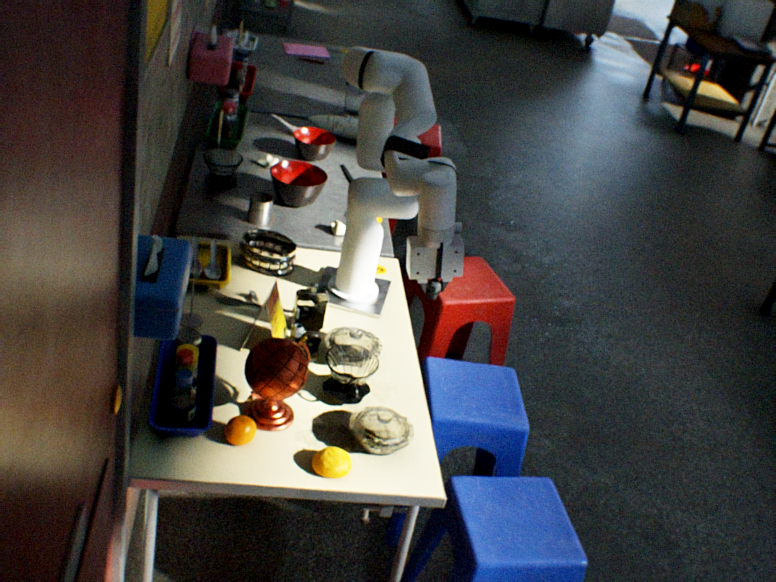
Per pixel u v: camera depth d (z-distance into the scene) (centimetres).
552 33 771.2
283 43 386.8
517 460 240.1
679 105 658.9
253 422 173.4
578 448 304.3
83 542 117.0
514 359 342.6
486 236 425.6
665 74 641.6
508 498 212.2
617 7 905.4
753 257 458.5
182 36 226.9
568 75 673.6
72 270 88.5
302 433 179.7
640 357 359.6
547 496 215.0
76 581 118.1
